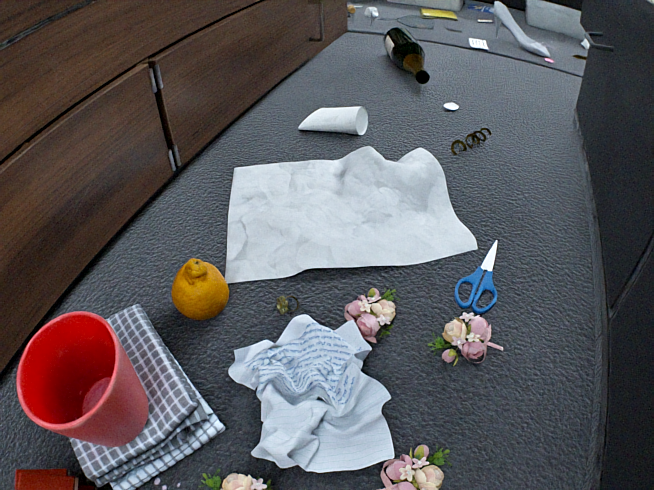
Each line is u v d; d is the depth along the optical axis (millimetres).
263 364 468
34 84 419
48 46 417
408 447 413
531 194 699
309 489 385
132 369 343
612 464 306
